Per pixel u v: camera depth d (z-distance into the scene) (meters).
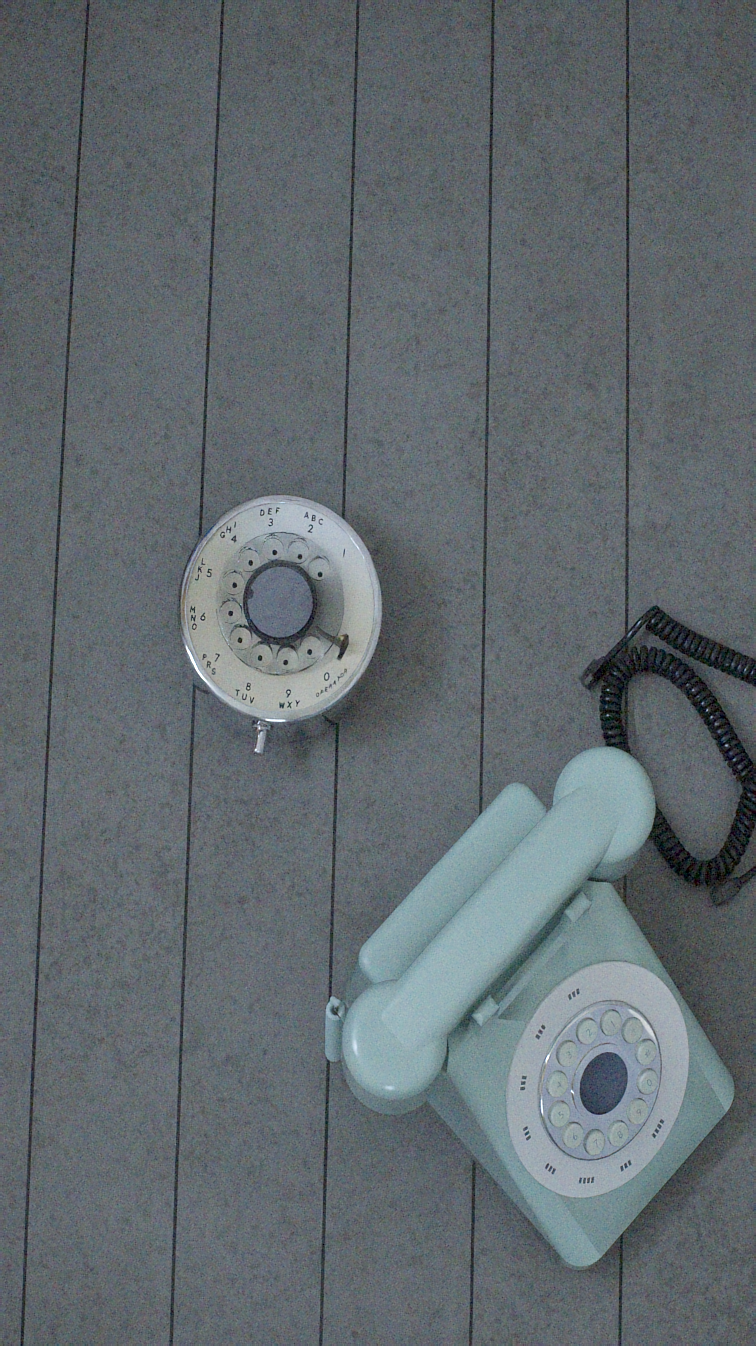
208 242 2.054
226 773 1.972
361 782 1.972
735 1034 1.939
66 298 2.043
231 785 1.970
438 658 1.992
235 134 2.072
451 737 1.980
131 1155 1.915
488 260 2.055
